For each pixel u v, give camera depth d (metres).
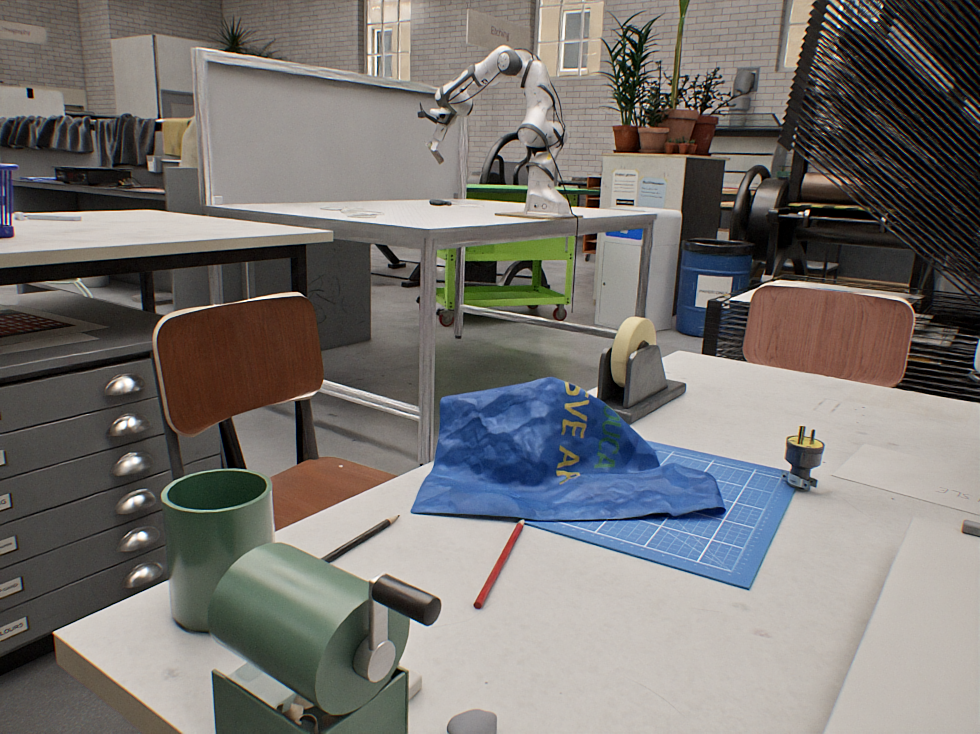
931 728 0.432
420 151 4.279
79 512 1.612
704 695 0.515
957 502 0.837
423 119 4.251
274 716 0.406
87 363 1.588
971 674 0.481
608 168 5.837
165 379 1.306
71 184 4.027
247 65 3.261
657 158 5.593
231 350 1.451
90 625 0.567
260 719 0.415
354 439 3.021
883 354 1.818
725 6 10.172
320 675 0.381
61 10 14.605
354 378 3.860
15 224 1.857
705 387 1.251
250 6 15.604
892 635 0.519
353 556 0.679
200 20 15.777
